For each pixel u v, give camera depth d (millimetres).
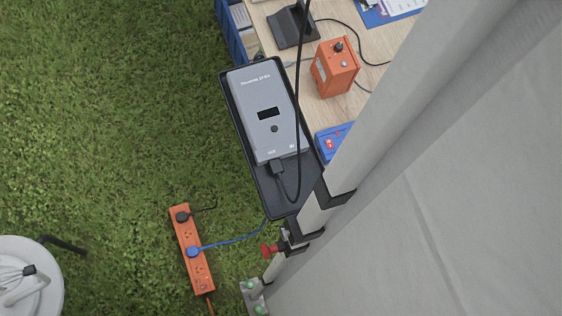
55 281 1384
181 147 1963
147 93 2019
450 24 259
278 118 756
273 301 1521
